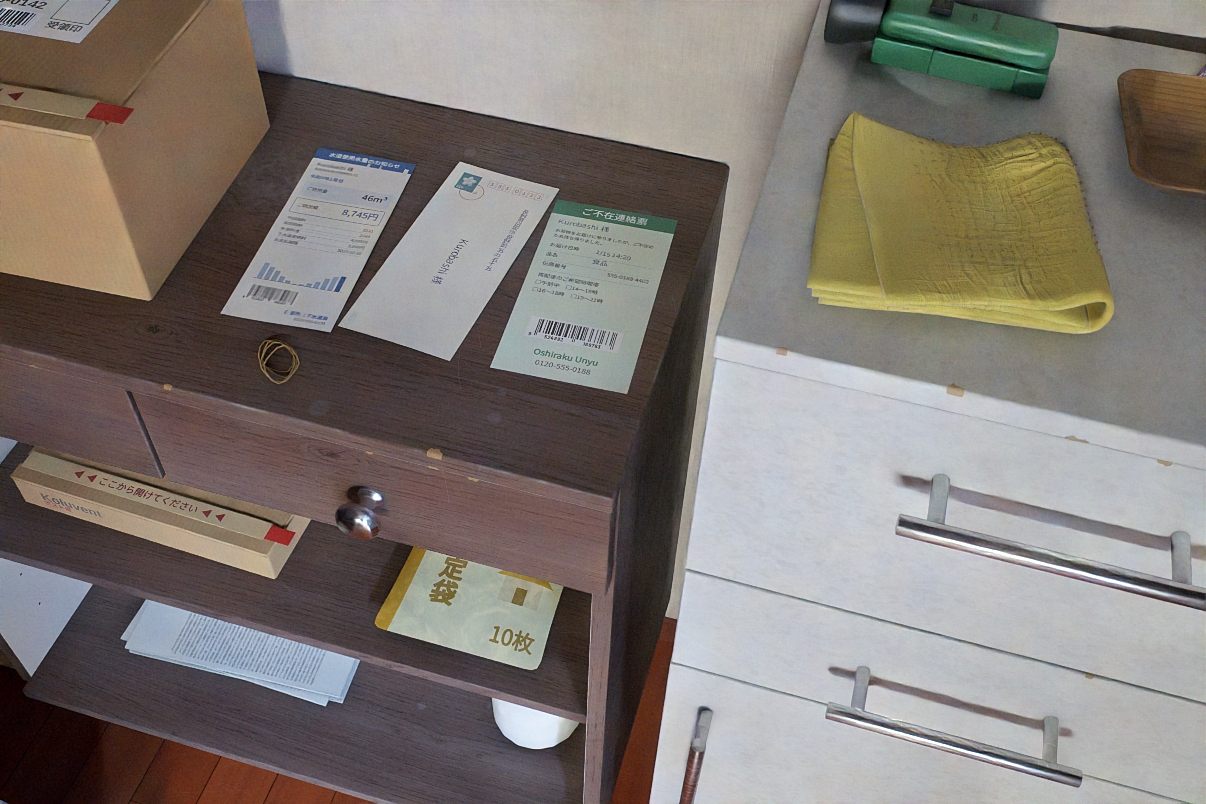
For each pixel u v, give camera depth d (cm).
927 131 74.7
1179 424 59.7
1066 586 70.2
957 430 63.2
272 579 119.2
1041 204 67.4
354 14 100.5
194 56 87.5
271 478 88.6
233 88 94.3
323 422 81.3
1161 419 59.9
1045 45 75.0
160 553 120.8
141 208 84.4
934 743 79.4
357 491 86.5
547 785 135.6
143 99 82.0
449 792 134.7
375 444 80.8
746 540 75.9
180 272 90.3
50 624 143.8
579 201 97.0
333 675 142.0
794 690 88.1
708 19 91.5
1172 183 68.9
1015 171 69.0
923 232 66.2
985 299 62.7
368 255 92.0
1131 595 69.1
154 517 118.2
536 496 80.5
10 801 144.5
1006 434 62.4
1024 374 61.6
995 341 63.1
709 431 69.0
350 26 101.5
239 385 83.2
